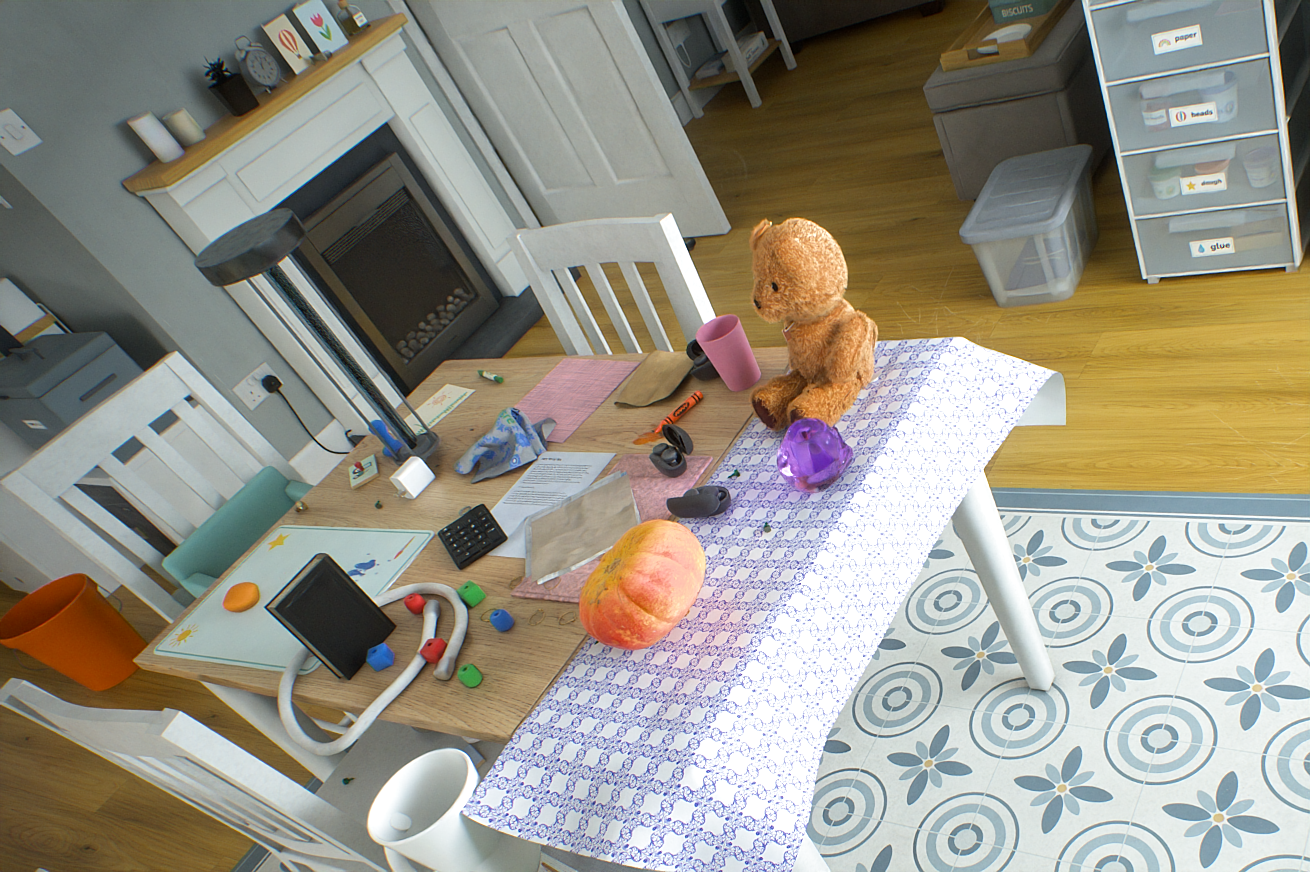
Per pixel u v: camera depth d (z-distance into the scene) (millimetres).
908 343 1713
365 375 1950
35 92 3249
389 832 1381
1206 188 2730
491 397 2121
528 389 2090
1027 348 2994
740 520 1555
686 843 1257
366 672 1616
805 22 5271
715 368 1799
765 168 4567
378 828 1367
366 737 2018
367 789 1914
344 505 2015
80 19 3328
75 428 2270
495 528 1748
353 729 1527
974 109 3372
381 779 1919
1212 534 2278
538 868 1469
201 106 3575
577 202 4469
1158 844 1837
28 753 3326
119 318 3585
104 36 3371
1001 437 1653
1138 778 1937
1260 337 2672
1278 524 2235
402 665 1597
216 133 3452
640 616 1337
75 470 2270
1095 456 2582
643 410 1880
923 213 3778
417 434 2114
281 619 1549
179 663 1820
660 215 1990
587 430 1899
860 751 2202
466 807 1340
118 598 3535
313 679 1651
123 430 2336
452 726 1461
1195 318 2817
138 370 3510
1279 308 2724
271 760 2887
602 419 1908
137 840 2845
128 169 3423
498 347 4148
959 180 3564
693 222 4257
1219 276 2907
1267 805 1819
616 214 4417
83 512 2288
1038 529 2474
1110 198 3393
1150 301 2940
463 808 1339
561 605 1564
